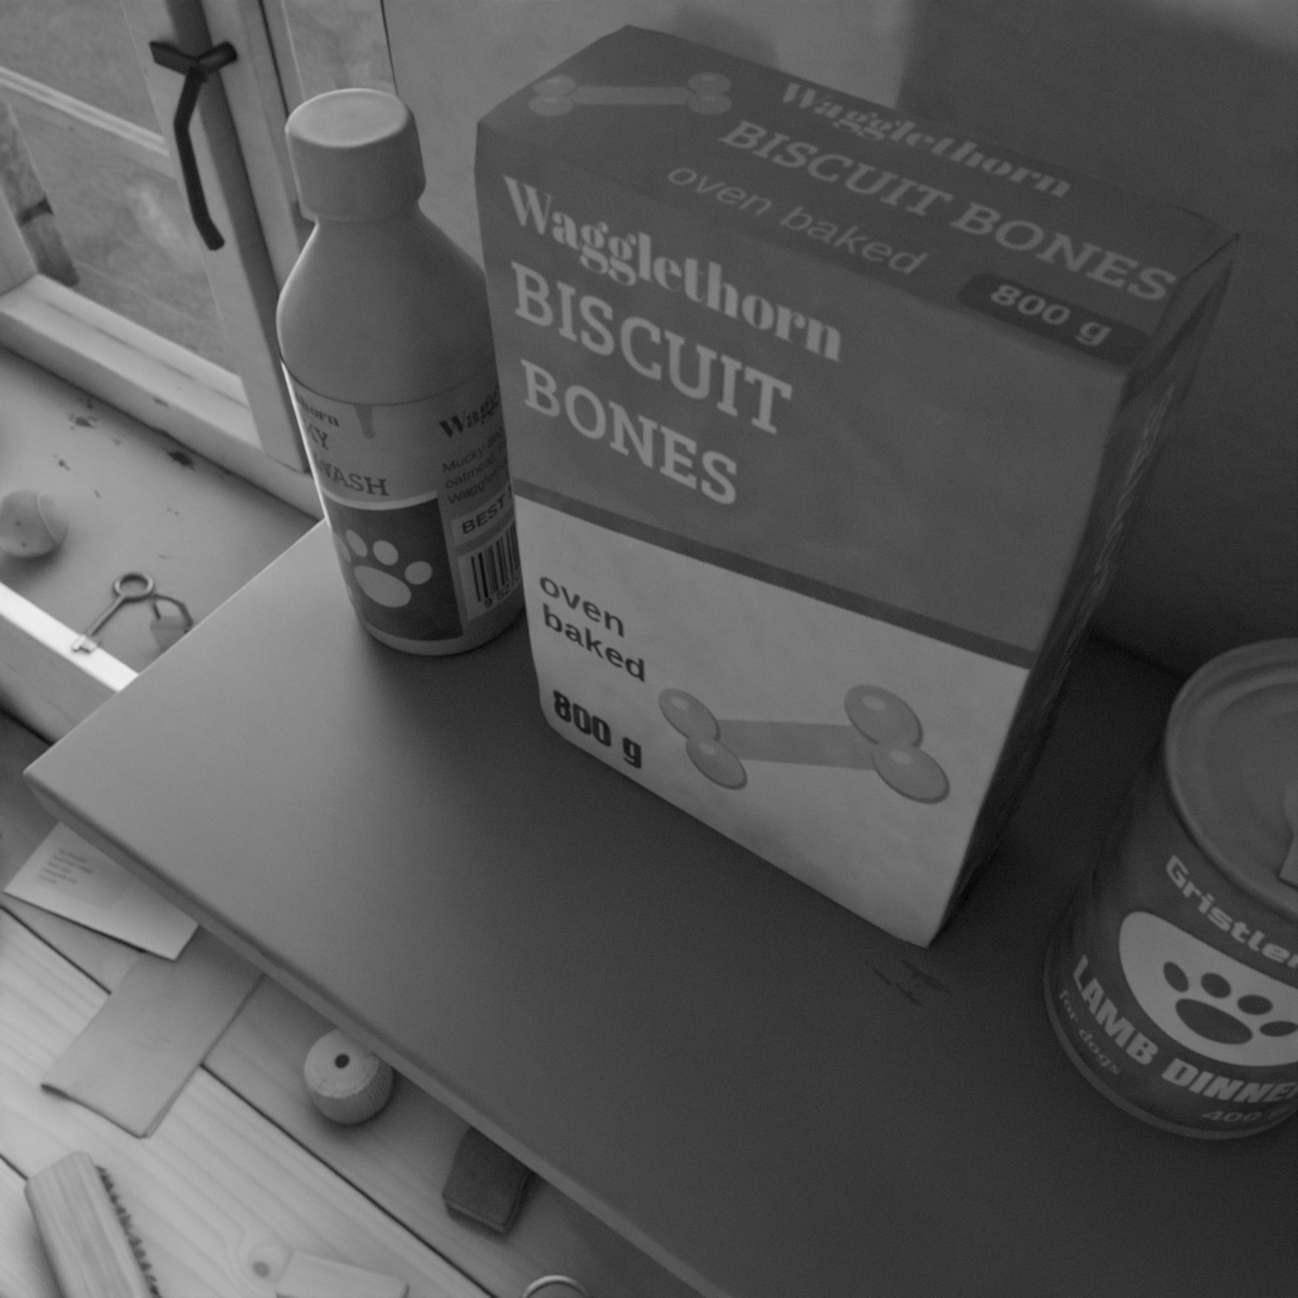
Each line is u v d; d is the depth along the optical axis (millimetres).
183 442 1350
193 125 971
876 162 242
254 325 1111
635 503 299
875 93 352
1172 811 266
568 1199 1178
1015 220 230
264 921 366
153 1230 1163
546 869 376
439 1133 1216
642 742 374
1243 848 258
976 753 285
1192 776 268
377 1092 1193
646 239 243
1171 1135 328
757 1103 333
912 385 228
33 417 1379
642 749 377
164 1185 1187
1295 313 324
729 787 360
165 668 422
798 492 263
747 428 260
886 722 296
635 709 363
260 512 1289
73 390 1406
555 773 397
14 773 1469
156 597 1122
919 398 229
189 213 1055
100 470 1327
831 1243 312
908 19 332
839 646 289
